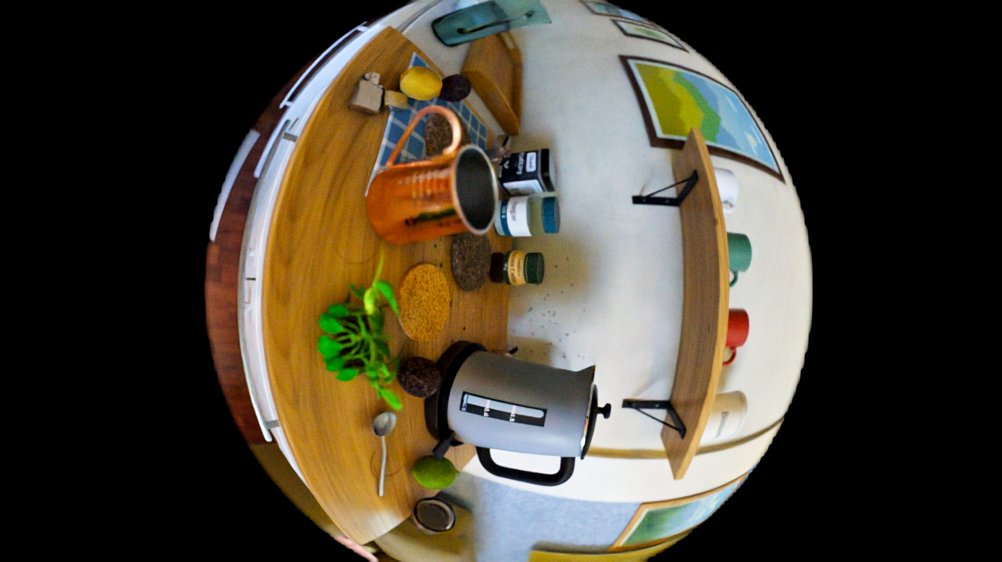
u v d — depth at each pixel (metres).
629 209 0.500
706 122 0.393
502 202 0.462
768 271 0.344
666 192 0.465
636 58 0.449
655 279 0.475
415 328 0.275
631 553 0.328
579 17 0.530
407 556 0.357
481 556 0.585
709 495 0.304
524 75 0.616
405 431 0.255
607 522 0.443
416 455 0.268
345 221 0.182
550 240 0.568
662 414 0.444
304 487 0.288
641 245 0.489
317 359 0.157
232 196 0.328
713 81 0.332
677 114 0.431
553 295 0.559
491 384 0.297
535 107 0.596
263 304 0.115
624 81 0.491
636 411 0.469
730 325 0.302
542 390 0.283
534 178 0.455
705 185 0.290
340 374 0.160
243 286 0.131
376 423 0.212
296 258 0.139
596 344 0.517
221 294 0.346
